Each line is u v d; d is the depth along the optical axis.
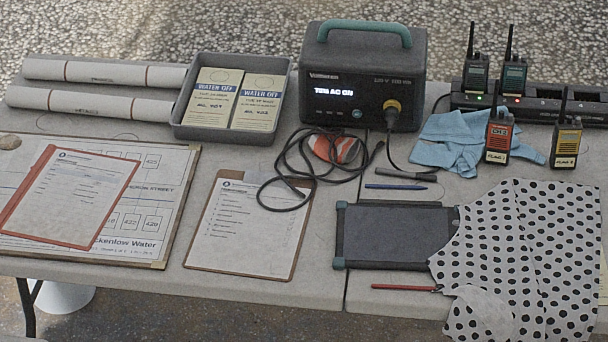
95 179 2.389
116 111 2.561
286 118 2.585
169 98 2.656
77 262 2.194
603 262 2.170
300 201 2.336
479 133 2.512
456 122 2.505
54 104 2.585
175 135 2.513
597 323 2.054
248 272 2.164
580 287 2.111
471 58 2.535
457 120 2.505
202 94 2.642
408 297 2.107
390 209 2.295
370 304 2.109
